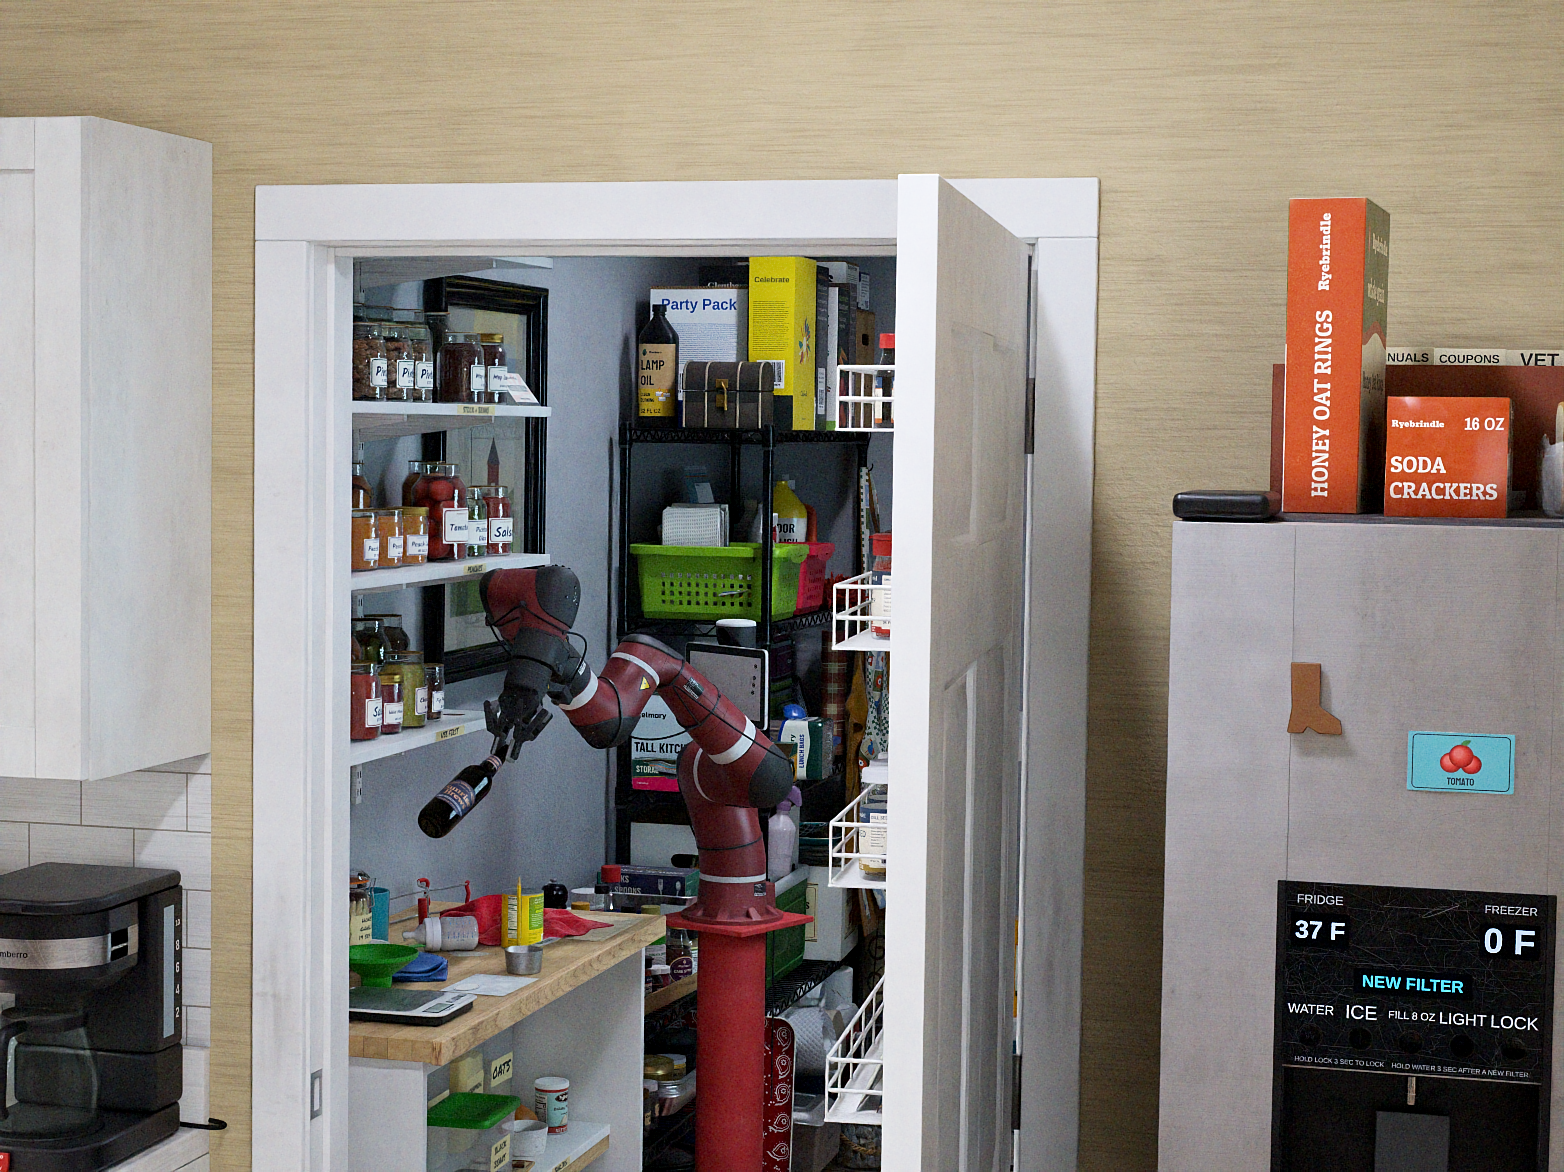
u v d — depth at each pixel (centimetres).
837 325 680.1
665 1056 596.9
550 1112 527.7
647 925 524.1
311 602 351.4
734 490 739.6
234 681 354.8
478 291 557.8
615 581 658.1
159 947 346.1
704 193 333.5
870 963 733.5
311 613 351.5
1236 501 242.0
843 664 723.4
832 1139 666.3
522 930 496.6
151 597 339.2
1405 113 313.1
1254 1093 243.9
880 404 267.4
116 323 328.8
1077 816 325.7
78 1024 336.7
